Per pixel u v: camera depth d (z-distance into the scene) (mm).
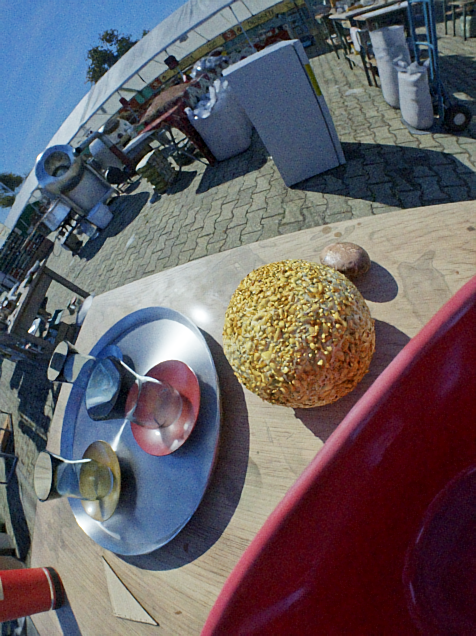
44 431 2016
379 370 182
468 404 89
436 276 182
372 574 96
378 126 1428
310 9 4537
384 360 182
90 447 295
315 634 64
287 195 1562
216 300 311
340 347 137
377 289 209
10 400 3138
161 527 209
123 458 275
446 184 965
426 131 1160
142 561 203
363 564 94
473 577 77
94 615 188
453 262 177
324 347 136
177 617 155
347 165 1400
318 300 141
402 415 63
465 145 965
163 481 233
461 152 970
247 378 165
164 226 2314
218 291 316
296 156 1375
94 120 8802
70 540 266
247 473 200
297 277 152
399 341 181
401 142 1246
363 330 145
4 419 3033
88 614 192
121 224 3169
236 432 223
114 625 172
